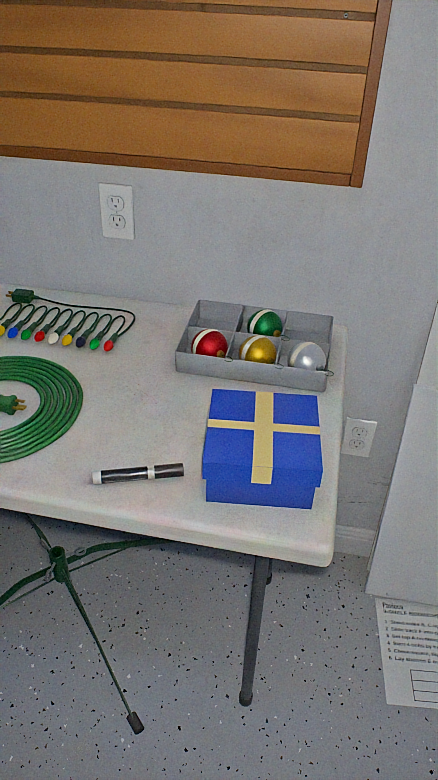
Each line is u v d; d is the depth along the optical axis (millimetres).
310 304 1278
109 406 1040
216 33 988
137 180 1190
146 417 1020
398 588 1579
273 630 1524
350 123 1031
